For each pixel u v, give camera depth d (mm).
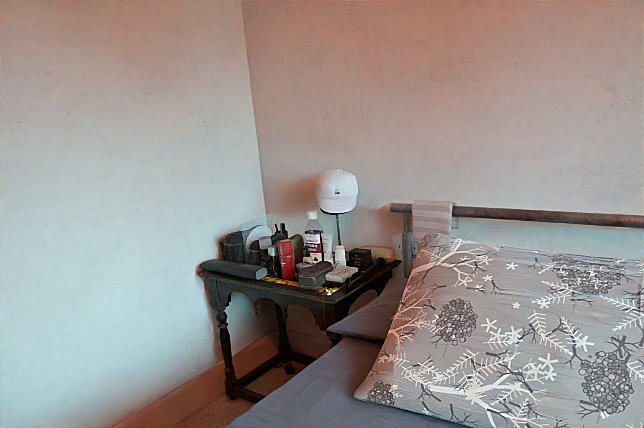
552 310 1209
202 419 2169
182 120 2115
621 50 1490
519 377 1137
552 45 1601
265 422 1243
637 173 1540
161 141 2040
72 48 1728
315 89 2194
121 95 1887
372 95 2034
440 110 1877
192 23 2123
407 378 1253
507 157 1769
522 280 1312
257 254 2092
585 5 1519
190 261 2193
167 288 2105
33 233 1664
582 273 1270
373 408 1260
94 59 1794
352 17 2006
